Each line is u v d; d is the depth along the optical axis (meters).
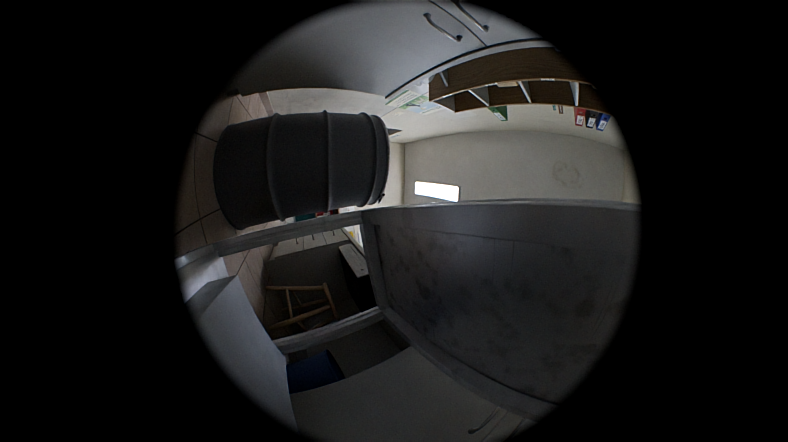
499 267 0.174
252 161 0.368
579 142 0.903
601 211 0.051
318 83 0.410
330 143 0.551
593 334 0.057
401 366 0.342
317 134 0.517
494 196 2.204
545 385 0.090
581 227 0.068
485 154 2.134
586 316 0.073
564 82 0.269
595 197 0.915
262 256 0.797
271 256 0.984
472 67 0.500
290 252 0.937
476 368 0.222
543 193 1.553
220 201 0.315
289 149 0.458
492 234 0.140
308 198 0.624
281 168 0.462
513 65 0.334
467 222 0.162
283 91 0.629
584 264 0.084
